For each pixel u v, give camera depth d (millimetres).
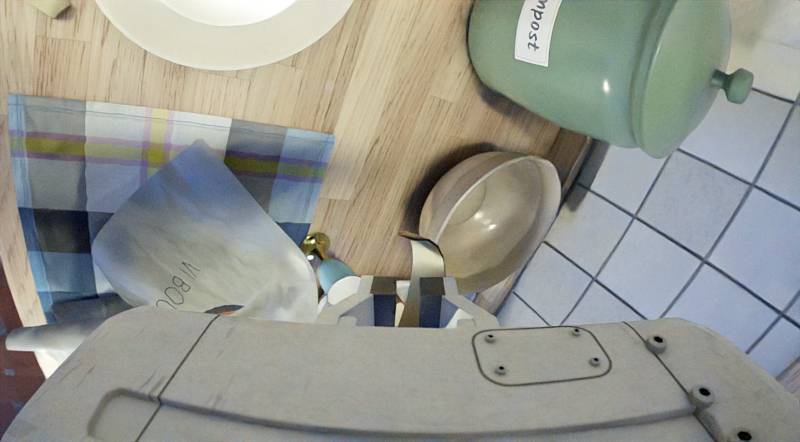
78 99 201
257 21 222
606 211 416
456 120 371
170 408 67
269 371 79
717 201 297
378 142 344
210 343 88
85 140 218
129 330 90
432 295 129
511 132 419
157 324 94
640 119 199
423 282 138
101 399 64
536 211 430
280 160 308
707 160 307
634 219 387
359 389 74
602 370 74
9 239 218
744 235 270
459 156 402
